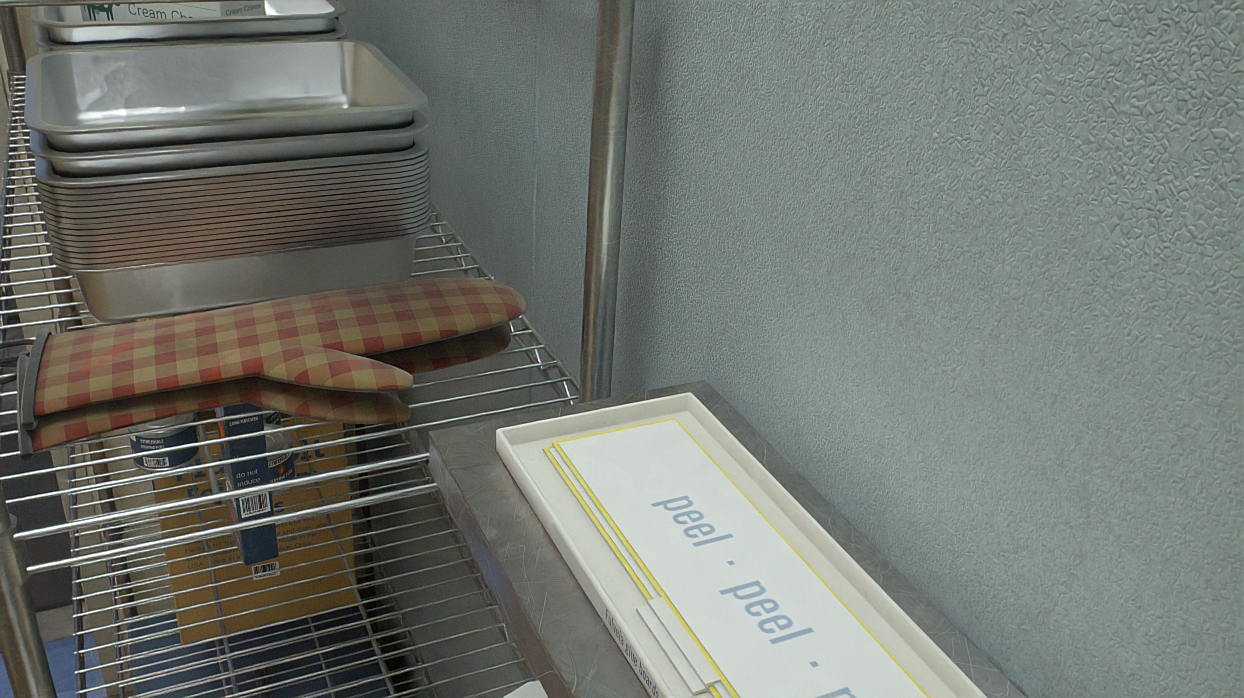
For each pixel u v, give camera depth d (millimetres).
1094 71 424
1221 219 384
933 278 528
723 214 704
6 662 733
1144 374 425
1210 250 390
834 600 550
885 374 575
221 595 1713
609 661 517
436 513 1615
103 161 867
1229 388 392
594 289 796
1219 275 389
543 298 1042
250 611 1212
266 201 926
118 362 808
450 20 1174
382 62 1071
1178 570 424
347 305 877
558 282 998
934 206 520
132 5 1342
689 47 710
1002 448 503
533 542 592
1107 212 429
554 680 519
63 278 1020
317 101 1142
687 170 739
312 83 1137
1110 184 425
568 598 554
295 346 824
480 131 1139
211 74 1093
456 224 1276
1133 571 445
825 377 626
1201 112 385
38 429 768
